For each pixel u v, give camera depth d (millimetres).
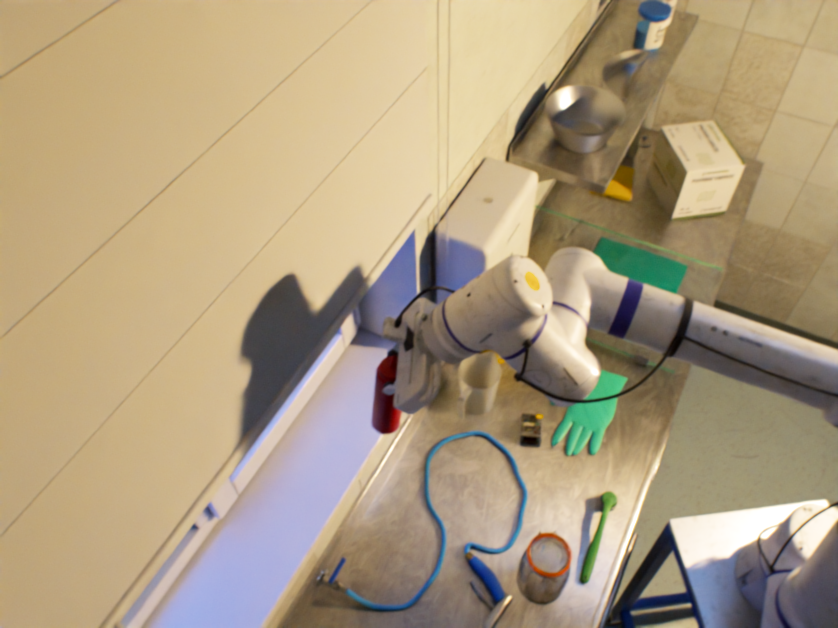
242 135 819
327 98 953
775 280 3081
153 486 915
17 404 664
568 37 1984
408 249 1532
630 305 1142
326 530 1554
